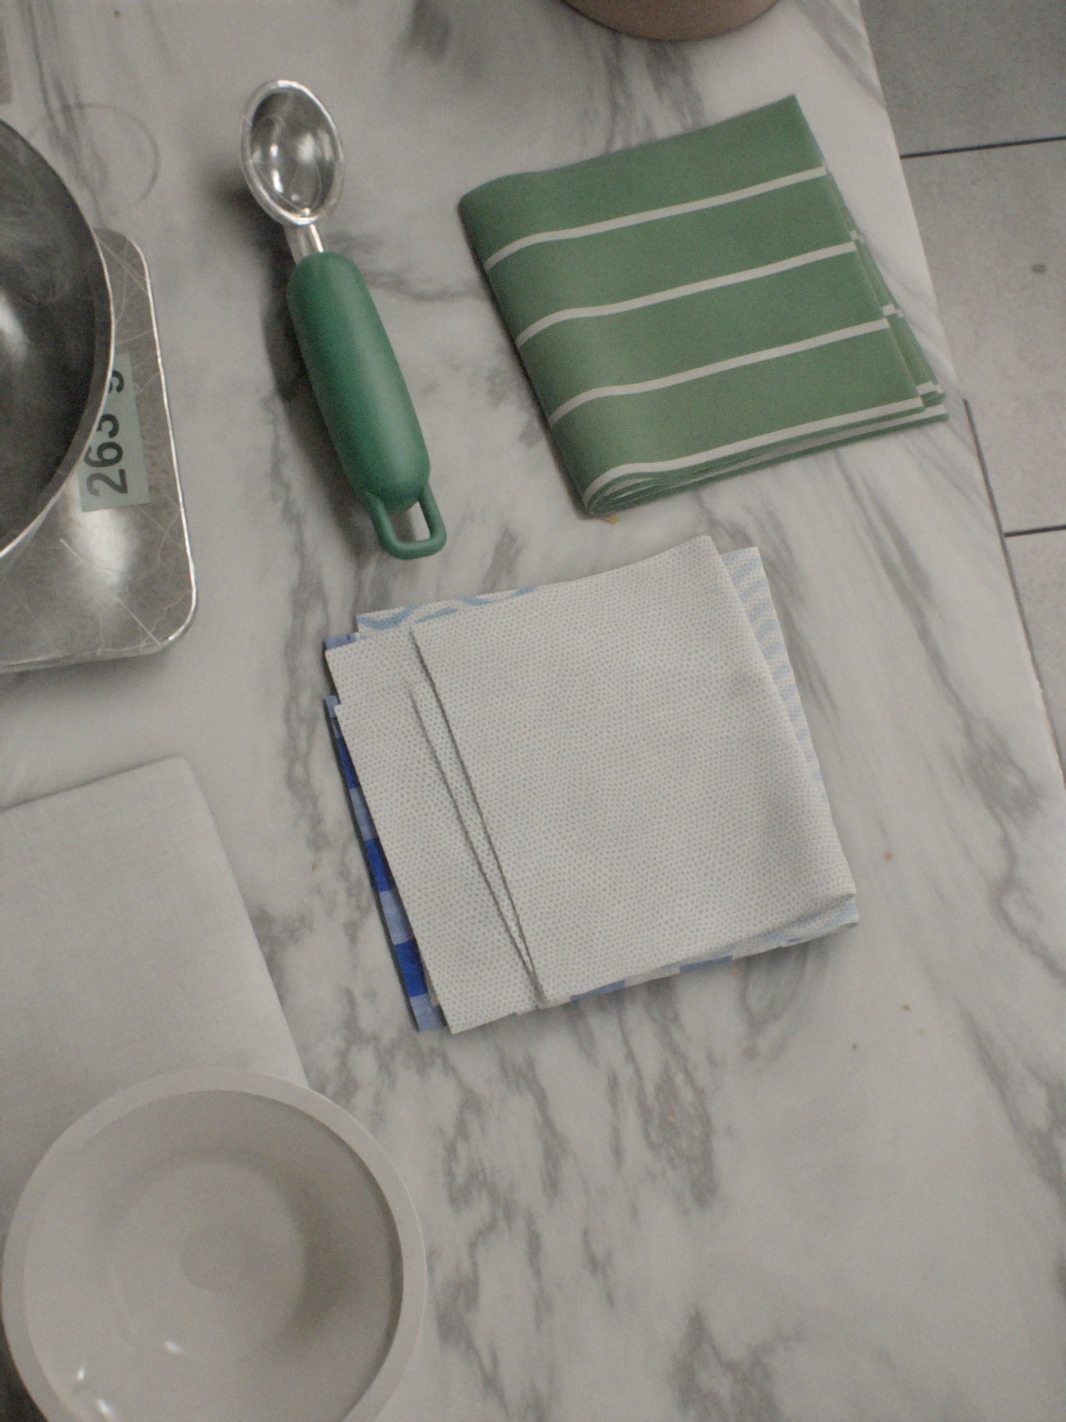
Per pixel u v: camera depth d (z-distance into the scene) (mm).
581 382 1140
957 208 2242
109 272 1141
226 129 1189
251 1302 1010
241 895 1068
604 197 1177
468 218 1175
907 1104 1054
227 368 1149
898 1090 1055
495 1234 1027
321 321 1128
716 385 1151
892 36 2297
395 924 1065
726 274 1171
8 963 1046
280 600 1113
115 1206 991
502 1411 1005
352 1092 1043
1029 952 1078
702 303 1165
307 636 1108
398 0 1217
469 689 1089
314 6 1214
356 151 1189
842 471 1147
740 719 1089
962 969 1074
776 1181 1040
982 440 2168
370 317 1133
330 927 1066
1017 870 1089
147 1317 1003
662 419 1142
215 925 1052
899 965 1073
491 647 1097
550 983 1047
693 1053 1056
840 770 1100
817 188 1185
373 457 1106
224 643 1105
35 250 1077
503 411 1149
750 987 1067
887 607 1127
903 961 1074
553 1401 1007
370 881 1073
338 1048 1049
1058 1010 1070
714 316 1163
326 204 1157
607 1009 1060
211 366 1149
